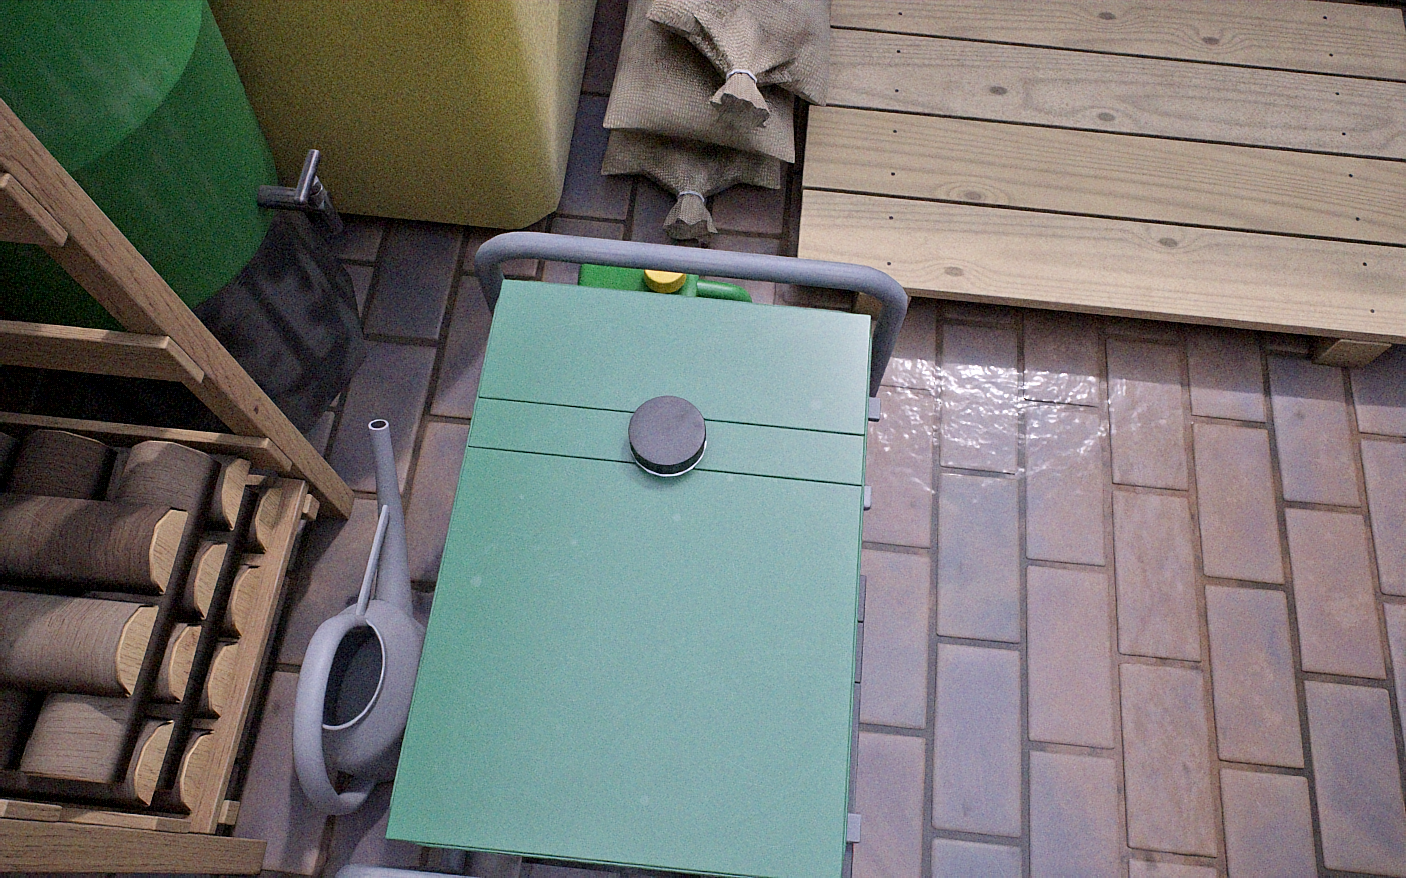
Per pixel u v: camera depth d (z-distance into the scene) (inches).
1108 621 51.36
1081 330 57.60
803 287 58.17
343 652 48.11
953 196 56.39
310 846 46.42
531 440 36.46
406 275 57.76
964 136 57.96
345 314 53.70
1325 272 55.19
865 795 47.90
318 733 38.70
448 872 43.03
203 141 37.28
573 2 54.48
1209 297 54.39
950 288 54.17
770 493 35.95
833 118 58.19
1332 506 54.18
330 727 41.39
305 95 47.47
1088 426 55.41
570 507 35.56
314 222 58.99
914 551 52.62
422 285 57.54
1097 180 57.07
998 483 53.99
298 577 51.24
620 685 33.31
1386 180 57.61
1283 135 58.62
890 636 50.75
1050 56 60.35
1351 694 50.30
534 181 53.39
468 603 34.19
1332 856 47.48
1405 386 56.84
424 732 32.59
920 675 50.07
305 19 43.15
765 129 53.97
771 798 32.12
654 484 35.96
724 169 58.06
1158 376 56.63
